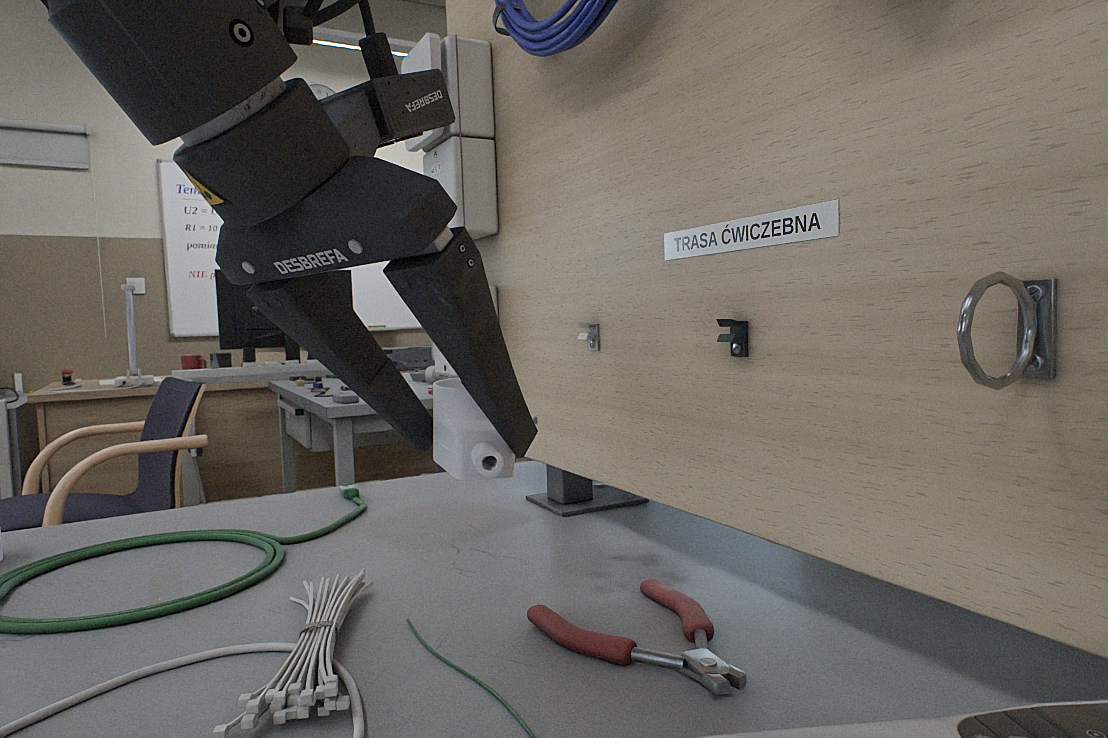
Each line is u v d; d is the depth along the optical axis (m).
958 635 0.367
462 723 0.300
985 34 0.276
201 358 3.056
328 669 0.323
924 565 0.311
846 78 0.330
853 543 0.341
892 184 0.313
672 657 0.334
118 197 4.188
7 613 0.441
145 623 0.416
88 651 0.384
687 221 0.432
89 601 0.454
